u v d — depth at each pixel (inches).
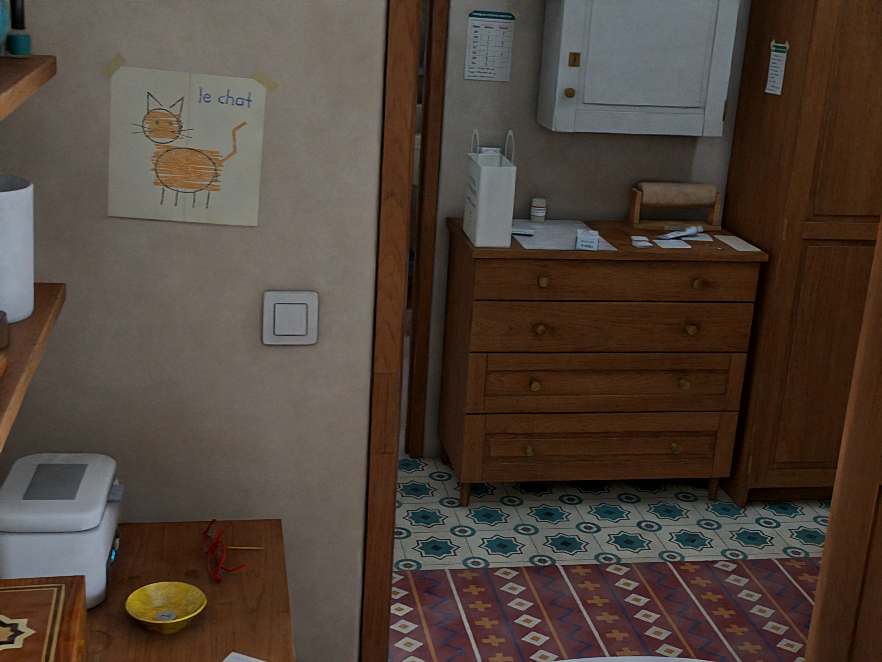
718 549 143.92
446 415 157.04
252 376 71.57
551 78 145.23
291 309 70.26
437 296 157.43
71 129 65.36
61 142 65.48
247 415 72.28
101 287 68.33
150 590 61.38
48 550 59.19
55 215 66.63
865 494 77.79
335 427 73.53
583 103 144.39
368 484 75.30
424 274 156.17
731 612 129.66
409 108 68.23
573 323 143.83
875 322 76.63
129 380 70.32
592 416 148.18
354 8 65.99
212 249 68.76
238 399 71.86
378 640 78.76
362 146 68.44
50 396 69.78
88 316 68.71
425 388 161.21
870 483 77.20
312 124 67.55
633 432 150.20
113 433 71.15
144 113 65.74
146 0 63.99
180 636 59.19
